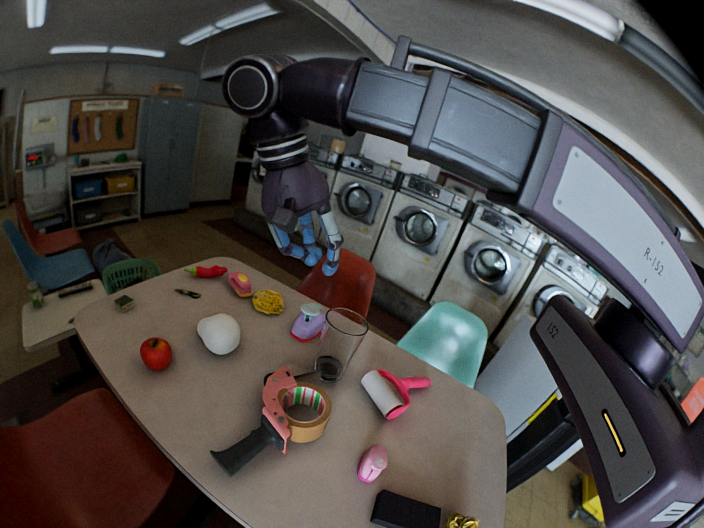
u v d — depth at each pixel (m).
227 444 0.404
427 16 1.191
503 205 0.196
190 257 2.448
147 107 2.227
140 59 3.110
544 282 1.609
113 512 0.419
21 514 0.236
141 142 2.538
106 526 0.382
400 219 2.166
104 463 0.508
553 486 1.154
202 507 0.505
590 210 0.128
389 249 2.409
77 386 1.039
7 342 0.993
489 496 0.402
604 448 0.131
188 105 2.500
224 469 0.345
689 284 0.080
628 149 0.972
